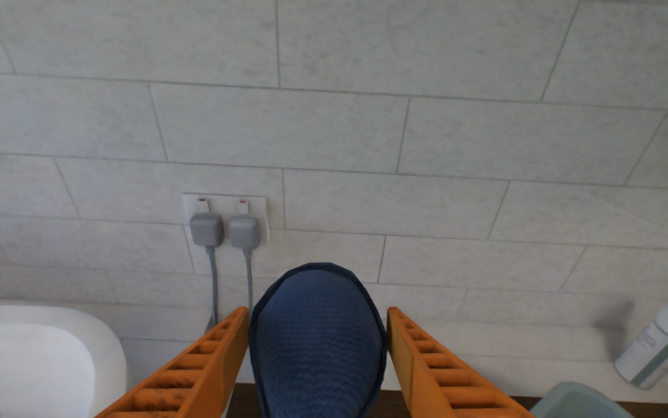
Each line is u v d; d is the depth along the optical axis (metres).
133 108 0.383
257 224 0.442
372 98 0.371
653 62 0.344
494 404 0.100
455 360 0.117
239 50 0.347
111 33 0.341
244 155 0.413
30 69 0.362
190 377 0.106
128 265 0.520
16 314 0.249
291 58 0.350
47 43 0.348
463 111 0.376
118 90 0.373
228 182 0.434
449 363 0.119
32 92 0.376
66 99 0.379
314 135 0.396
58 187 0.445
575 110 0.373
